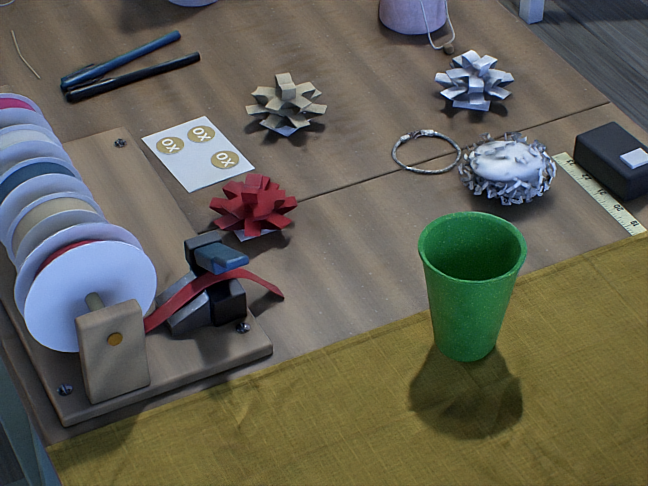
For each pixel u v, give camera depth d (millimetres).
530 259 1273
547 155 1326
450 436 1115
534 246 1286
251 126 1425
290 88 1394
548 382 1158
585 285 1245
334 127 1423
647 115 3005
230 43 1539
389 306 1228
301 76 1491
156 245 1271
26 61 1514
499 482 1080
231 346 1175
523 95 1463
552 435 1115
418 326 1207
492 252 1164
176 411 1136
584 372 1166
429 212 1323
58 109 1448
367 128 1422
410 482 1080
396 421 1127
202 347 1174
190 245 1194
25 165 1194
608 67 3141
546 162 1323
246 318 1200
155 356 1167
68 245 1112
